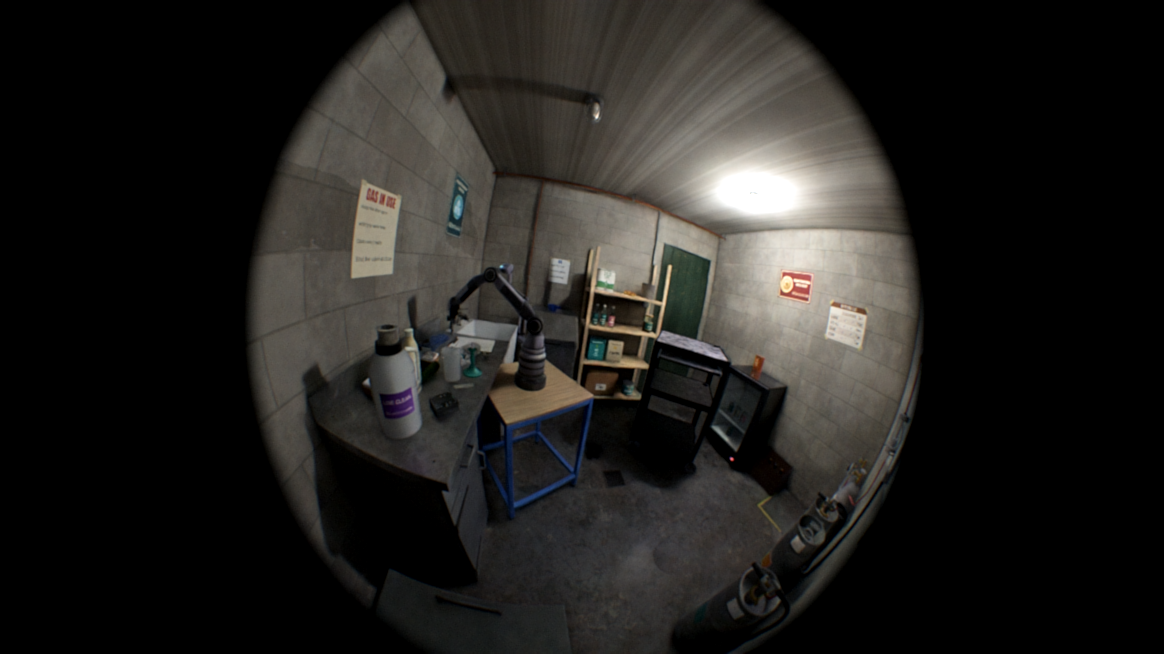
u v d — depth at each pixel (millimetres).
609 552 916
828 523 325
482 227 2137
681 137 1090
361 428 404
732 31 240
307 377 280
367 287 613
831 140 359
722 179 1390
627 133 1225
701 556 819
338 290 437
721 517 1095
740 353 2304
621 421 2362
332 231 352
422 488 410
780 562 385
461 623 158
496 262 2396
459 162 1218
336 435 315
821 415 1052
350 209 415
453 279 1615
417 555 490
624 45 508
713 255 2867
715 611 296
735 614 223
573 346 2176
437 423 596
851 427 689
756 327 2084
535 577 702
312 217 243
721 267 2780
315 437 270
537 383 1188
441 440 535
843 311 949
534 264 2482
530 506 1169
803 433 1204
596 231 2523
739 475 1507
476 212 1853
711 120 819
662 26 356
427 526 448
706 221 2479
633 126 1129
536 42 519
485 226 2235
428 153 816
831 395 989
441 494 426
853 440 628
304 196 182
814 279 1290
